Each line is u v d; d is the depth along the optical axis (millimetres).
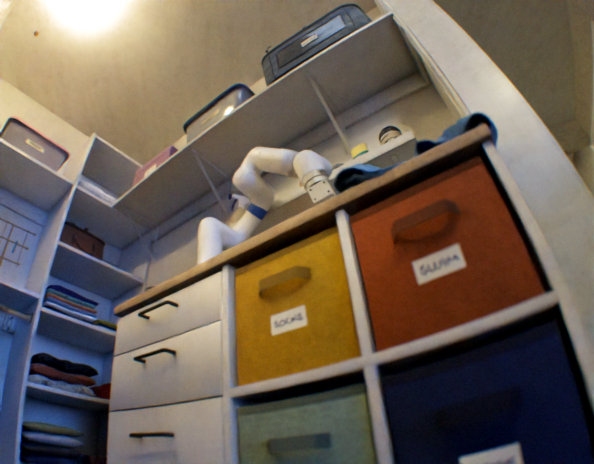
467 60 806
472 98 752
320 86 1336
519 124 654
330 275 653
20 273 1524
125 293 1889
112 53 1762
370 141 1315
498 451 366
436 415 434
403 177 625
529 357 395
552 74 2041
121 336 970
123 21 1616
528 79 2092
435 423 433
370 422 494
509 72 2053
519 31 1786
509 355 412
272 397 682
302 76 1292
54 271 1641
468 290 485
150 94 2038
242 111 1404
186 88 2042
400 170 628
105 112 2089
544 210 561
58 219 1547
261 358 659
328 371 559
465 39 838
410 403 467
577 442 310
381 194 661
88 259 1577
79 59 1745
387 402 488
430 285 525
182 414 702
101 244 1855
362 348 543
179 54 1845
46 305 1297
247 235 1216
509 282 452
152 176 1650
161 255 1851
